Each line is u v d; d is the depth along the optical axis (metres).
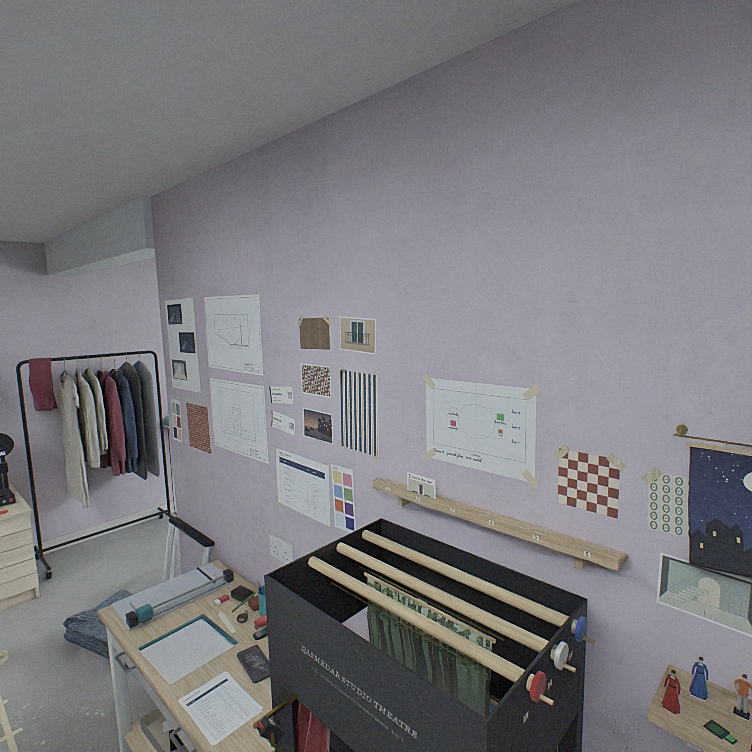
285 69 1.090
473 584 1.018
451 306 1.133
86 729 2.108
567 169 0.913
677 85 0.777
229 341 1.876
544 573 1.041
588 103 0.874
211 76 1.113
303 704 0.988
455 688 0.966
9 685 2.370
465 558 1.119
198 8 0.862
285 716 1.046
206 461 2.140
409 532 1.237
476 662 0.922
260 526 1.871
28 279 3.503
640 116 0.819
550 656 0.809
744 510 0.737
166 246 2.184
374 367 1.335
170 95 1.204
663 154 0.801
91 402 3.402
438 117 1.100
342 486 1.486
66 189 2.067
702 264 0.781
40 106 1.244
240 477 1.939
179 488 2.387
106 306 3.896
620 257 0.866
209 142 1.545
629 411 0.884
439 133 1.103
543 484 1.019
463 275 1.101
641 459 0.878
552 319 0.966
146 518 3.972
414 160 1.161
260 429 1.787
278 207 1.562
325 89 1.195
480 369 1.097
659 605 0.884
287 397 1.640
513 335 1.030
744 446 0.768
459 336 1.127
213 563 2.090
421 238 1.172
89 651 2.601
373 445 1.372
